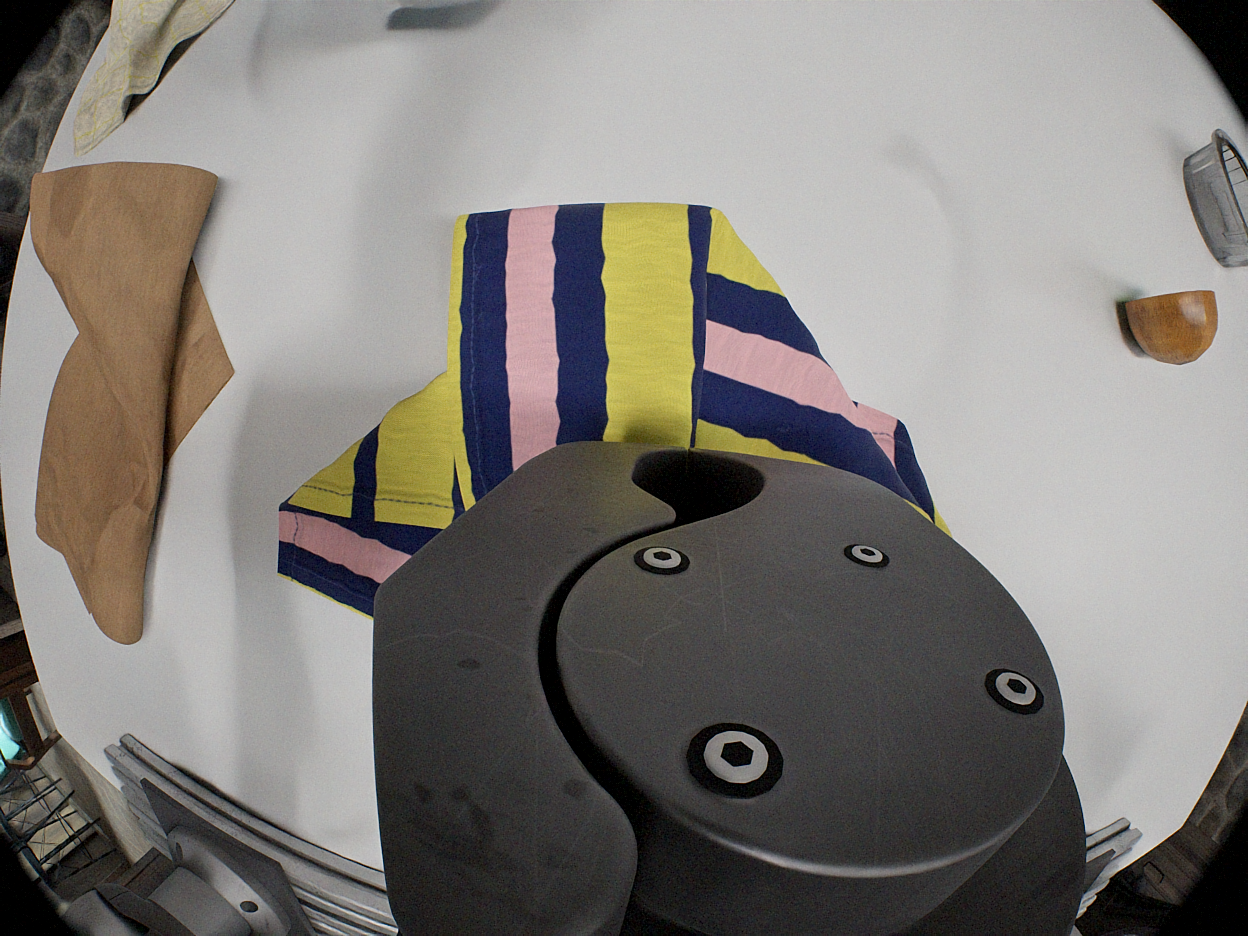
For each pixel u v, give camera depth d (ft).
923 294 0.498
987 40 0.437
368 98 0.503
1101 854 0.465
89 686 0.656
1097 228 0.461
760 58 0.476
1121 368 0.482
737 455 0.322
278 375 0.546
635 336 0.495
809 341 0.484
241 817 0.614
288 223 0.526
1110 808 0.558
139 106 0.510
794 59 0.473
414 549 0.552
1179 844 1.819
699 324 0.482
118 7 0.348
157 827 0.571
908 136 0.476
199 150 0.518
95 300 0.388
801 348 0.483
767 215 0.500
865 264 0.499
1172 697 0.524
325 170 0.516
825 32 0.464
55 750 4.287
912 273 0.496
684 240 0.457
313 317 0.536
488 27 0.486
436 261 0.523
